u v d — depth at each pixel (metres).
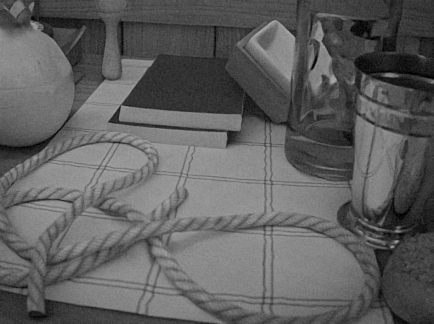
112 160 0.442
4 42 0.435
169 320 0.259
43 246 0.287
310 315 0.248
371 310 0.259
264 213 0.349
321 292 0.278
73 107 0.560
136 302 0.270
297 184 0.406
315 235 0.336
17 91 0.421
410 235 0.320
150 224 0.309
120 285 0.283
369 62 0.354
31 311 0.249
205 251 0.320
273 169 0.431
